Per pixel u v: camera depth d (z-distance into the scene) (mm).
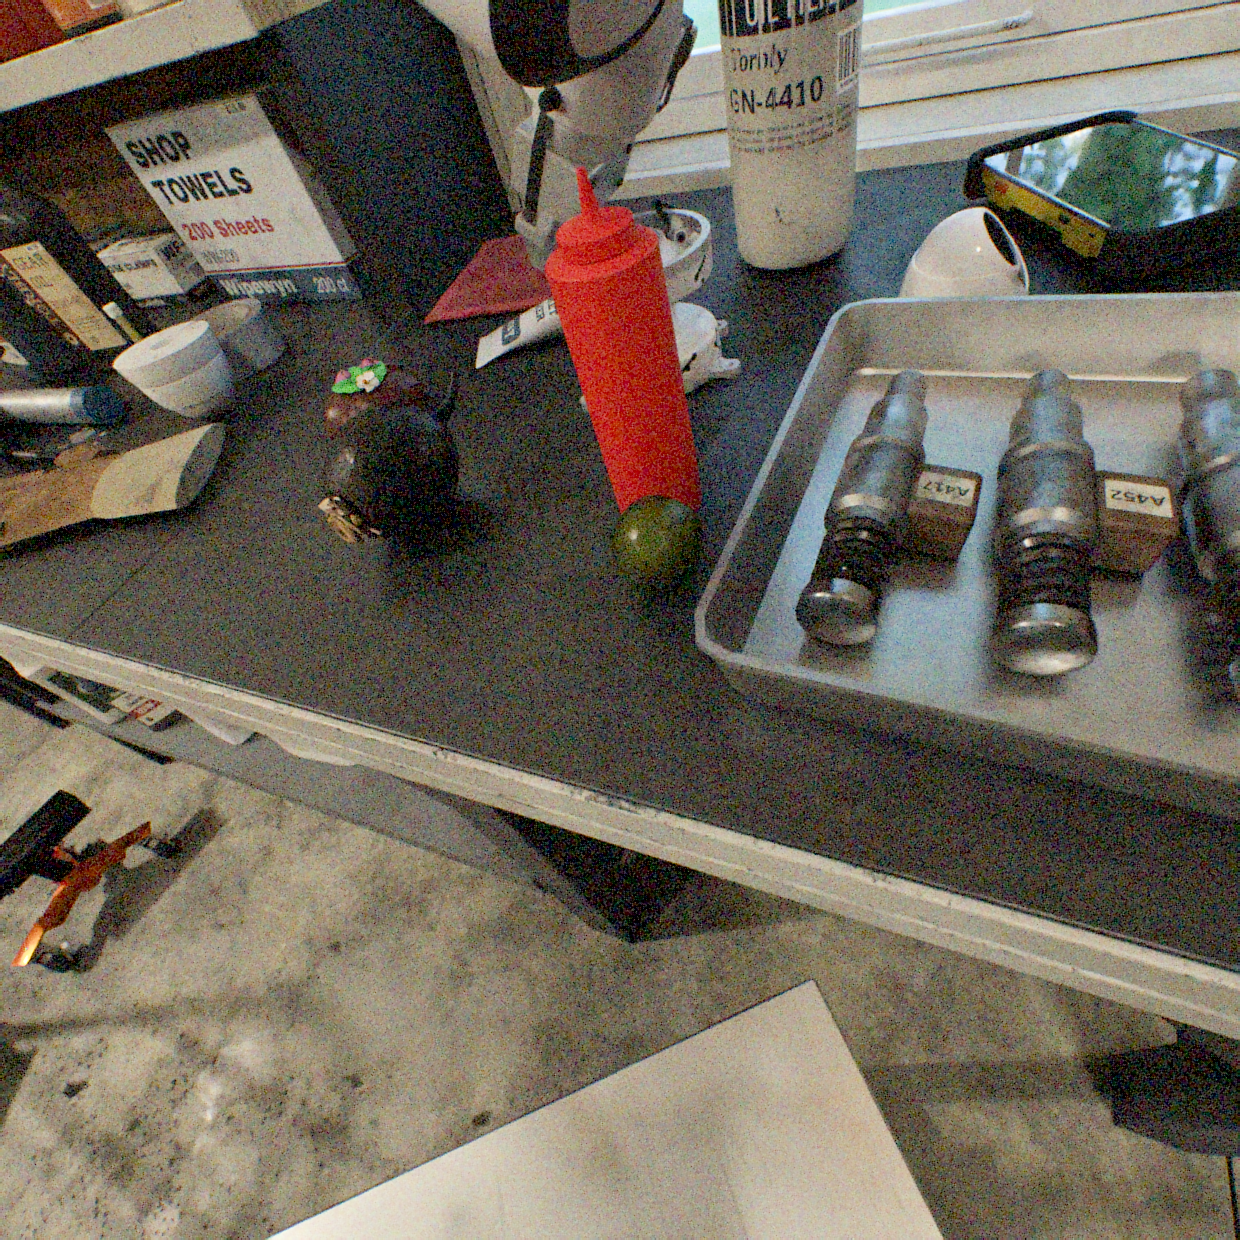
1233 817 230
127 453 589
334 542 468
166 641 439
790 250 550
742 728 301
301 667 393
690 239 446
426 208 713
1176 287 437
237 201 722
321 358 684
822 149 493
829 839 261
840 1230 283
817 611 292
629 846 378
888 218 597
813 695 273
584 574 390
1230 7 589
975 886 239
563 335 594
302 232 722
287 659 401
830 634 302
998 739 245
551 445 485
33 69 618
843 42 449
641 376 316
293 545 477
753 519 323
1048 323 384
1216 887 223
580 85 348
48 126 989
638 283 284
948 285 418
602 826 366
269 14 527
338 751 456
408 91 666
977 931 249
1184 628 280
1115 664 277
